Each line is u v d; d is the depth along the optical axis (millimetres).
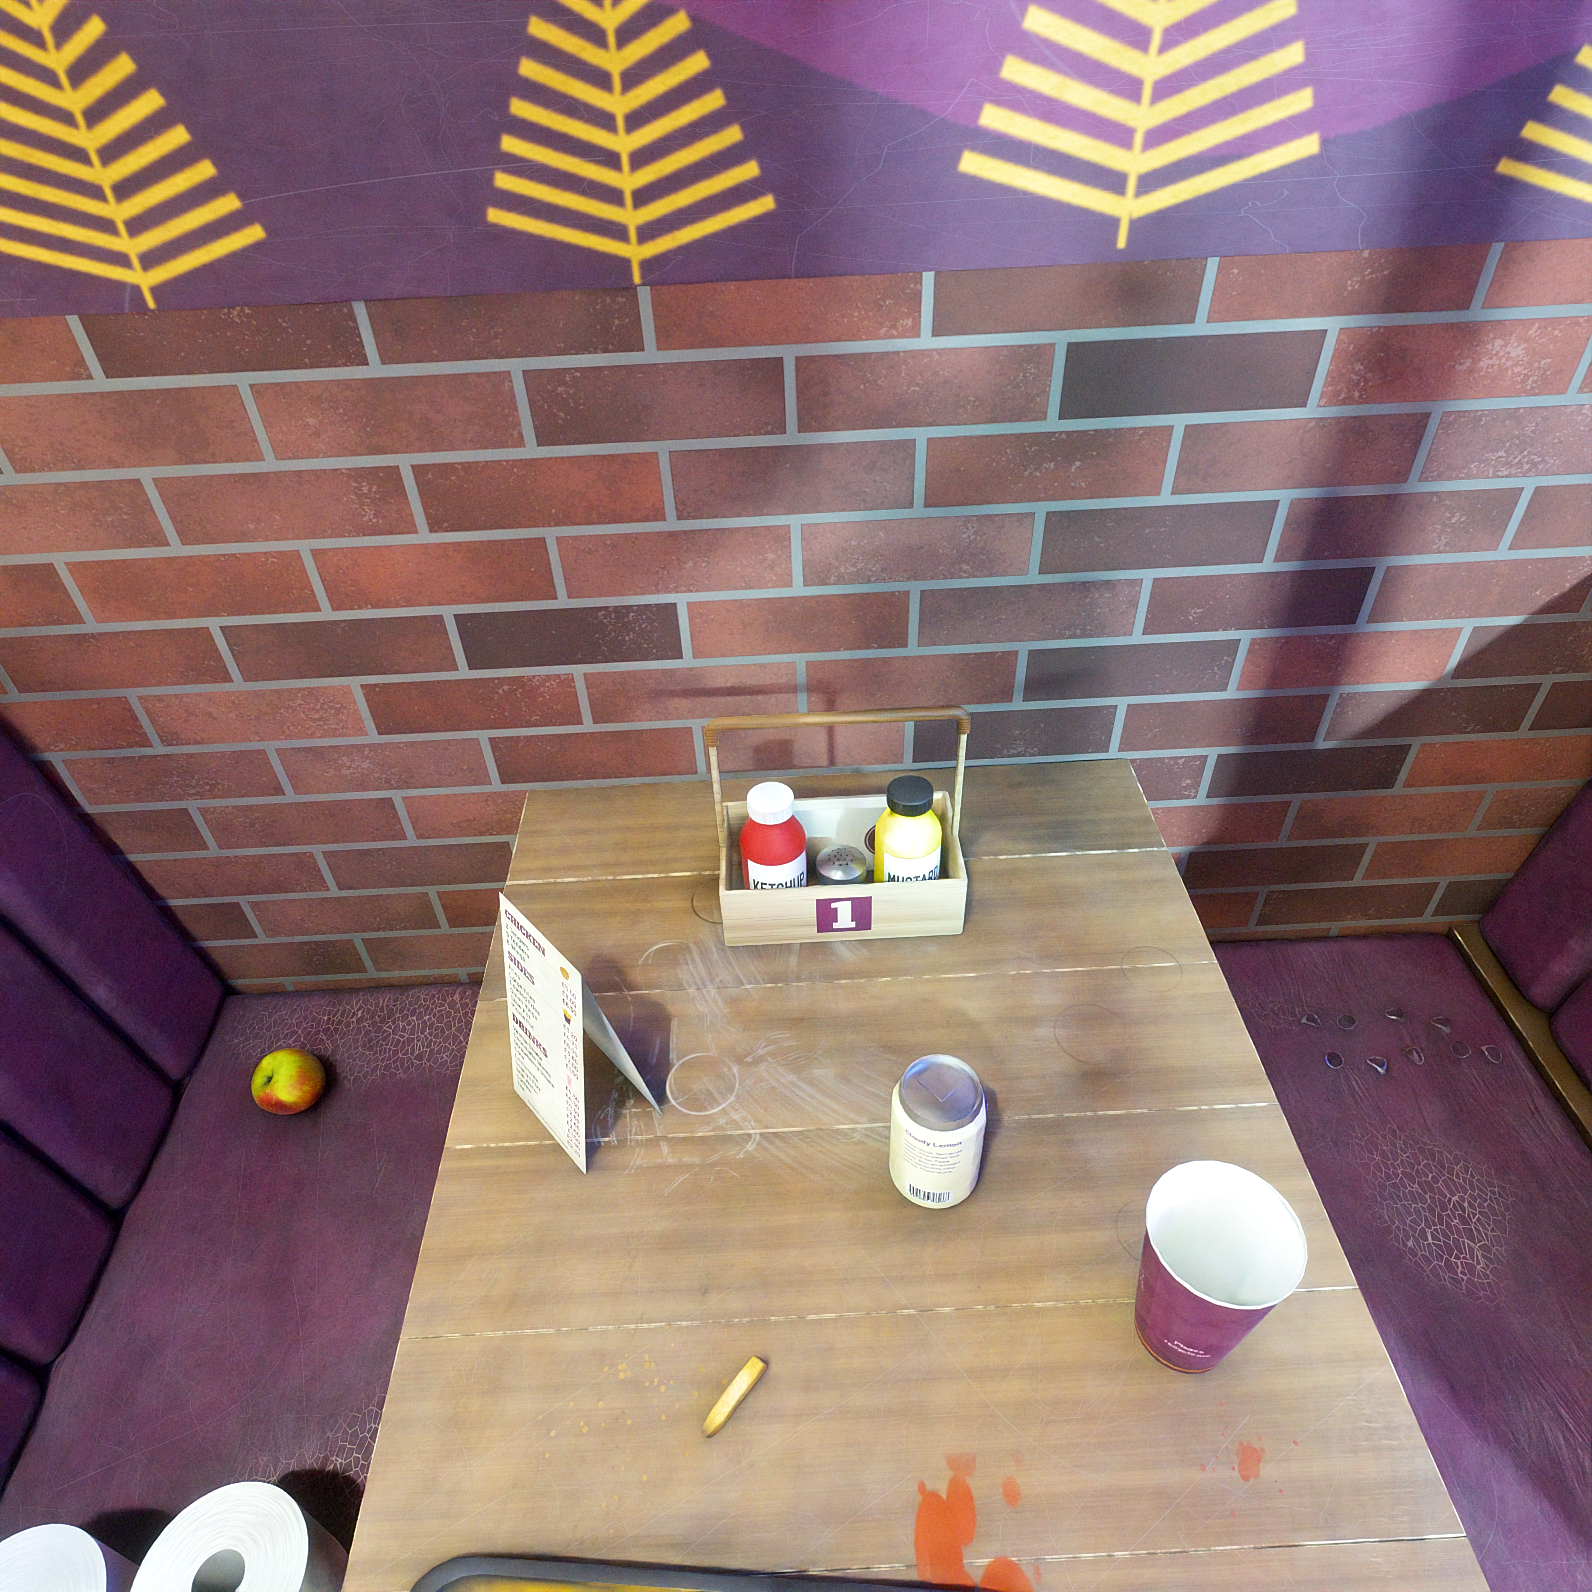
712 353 877
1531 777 1218
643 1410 693
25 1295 977
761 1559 630
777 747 1150
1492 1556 856
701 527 978
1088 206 815
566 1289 754
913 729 1140
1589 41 757
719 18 730
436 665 1066
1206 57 755
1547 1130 1134
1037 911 1006
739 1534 640
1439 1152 1120
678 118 768
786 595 1028
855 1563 627
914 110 770
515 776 1163
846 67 751
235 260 818
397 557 987
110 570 985
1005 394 908
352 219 803
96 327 847
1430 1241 1049
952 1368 705
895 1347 717
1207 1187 677
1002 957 966
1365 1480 648
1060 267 843
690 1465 668
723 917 962
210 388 881
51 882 1087
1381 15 743
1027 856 1063
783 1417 687
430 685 1081
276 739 1119
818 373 891
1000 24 738
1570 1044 1183
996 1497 649
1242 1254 687
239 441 911
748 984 954
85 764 1131
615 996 949
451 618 1031
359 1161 1159
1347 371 906
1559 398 928
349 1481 927
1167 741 1164
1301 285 859
